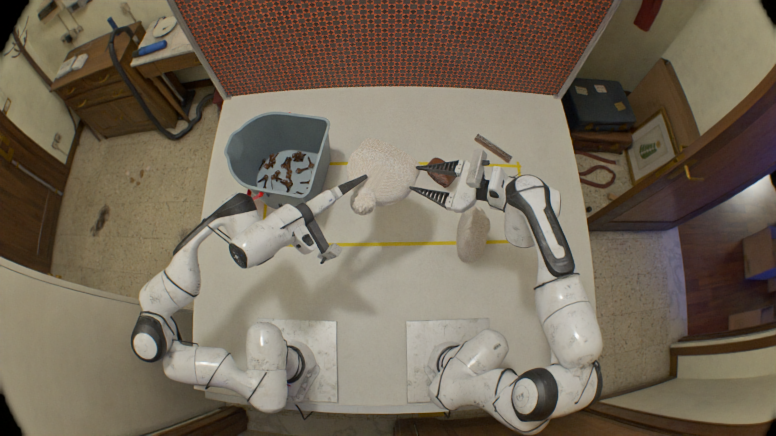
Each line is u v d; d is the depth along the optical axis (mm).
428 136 1501
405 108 1539
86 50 1575
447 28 1217
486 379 780
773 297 1983
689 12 1430
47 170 1924
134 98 1891
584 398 581
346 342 1265
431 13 1145
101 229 2096
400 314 1297
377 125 1512
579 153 2309
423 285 1328
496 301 1314
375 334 1275
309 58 1363
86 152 2284
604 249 2118
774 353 874
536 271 1347
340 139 1491
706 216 2205
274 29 1181
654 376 1865
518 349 1262
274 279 1324
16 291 498
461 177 950
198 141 2294
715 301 2003
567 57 1311
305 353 1181
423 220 1398
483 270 1347
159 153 2269
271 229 812
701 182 1329
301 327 1263
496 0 1063
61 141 2073
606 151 2298
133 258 2045
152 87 1945
